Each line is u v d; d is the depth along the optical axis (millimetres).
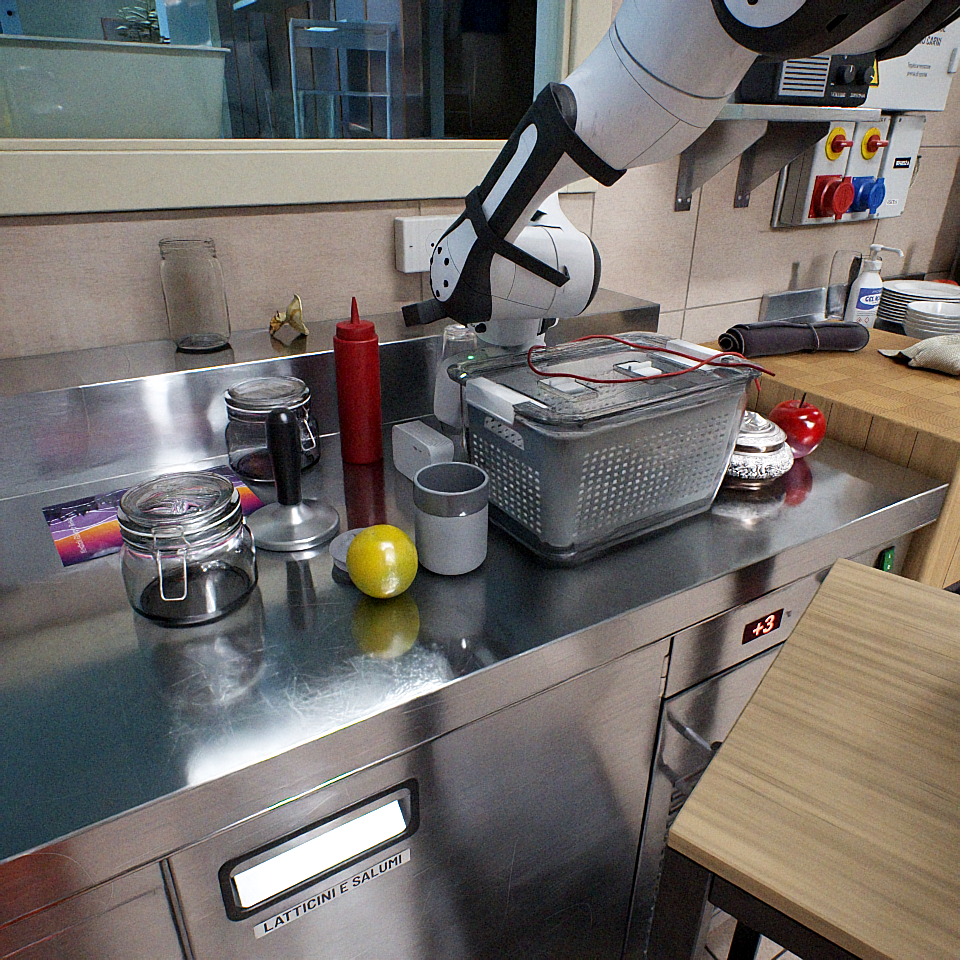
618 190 1333
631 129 579
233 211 1008
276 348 987
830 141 1465
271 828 563
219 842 541
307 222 1066
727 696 866
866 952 402
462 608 665
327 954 658
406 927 706
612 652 674
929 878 434
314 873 611
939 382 1124
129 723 533
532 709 677
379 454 950
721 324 1617
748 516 830
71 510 820
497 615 657
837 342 1244
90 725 531
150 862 490
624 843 872
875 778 500
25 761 501
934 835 460
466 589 693
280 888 597
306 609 661
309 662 596
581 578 712
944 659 614
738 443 877
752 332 1207
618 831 853
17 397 811
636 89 557
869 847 452
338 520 788
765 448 878
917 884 430
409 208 1139
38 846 443
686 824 465
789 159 1389
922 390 1088
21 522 796
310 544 752
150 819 476
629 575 718
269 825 560
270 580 702
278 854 576
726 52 524
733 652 837
